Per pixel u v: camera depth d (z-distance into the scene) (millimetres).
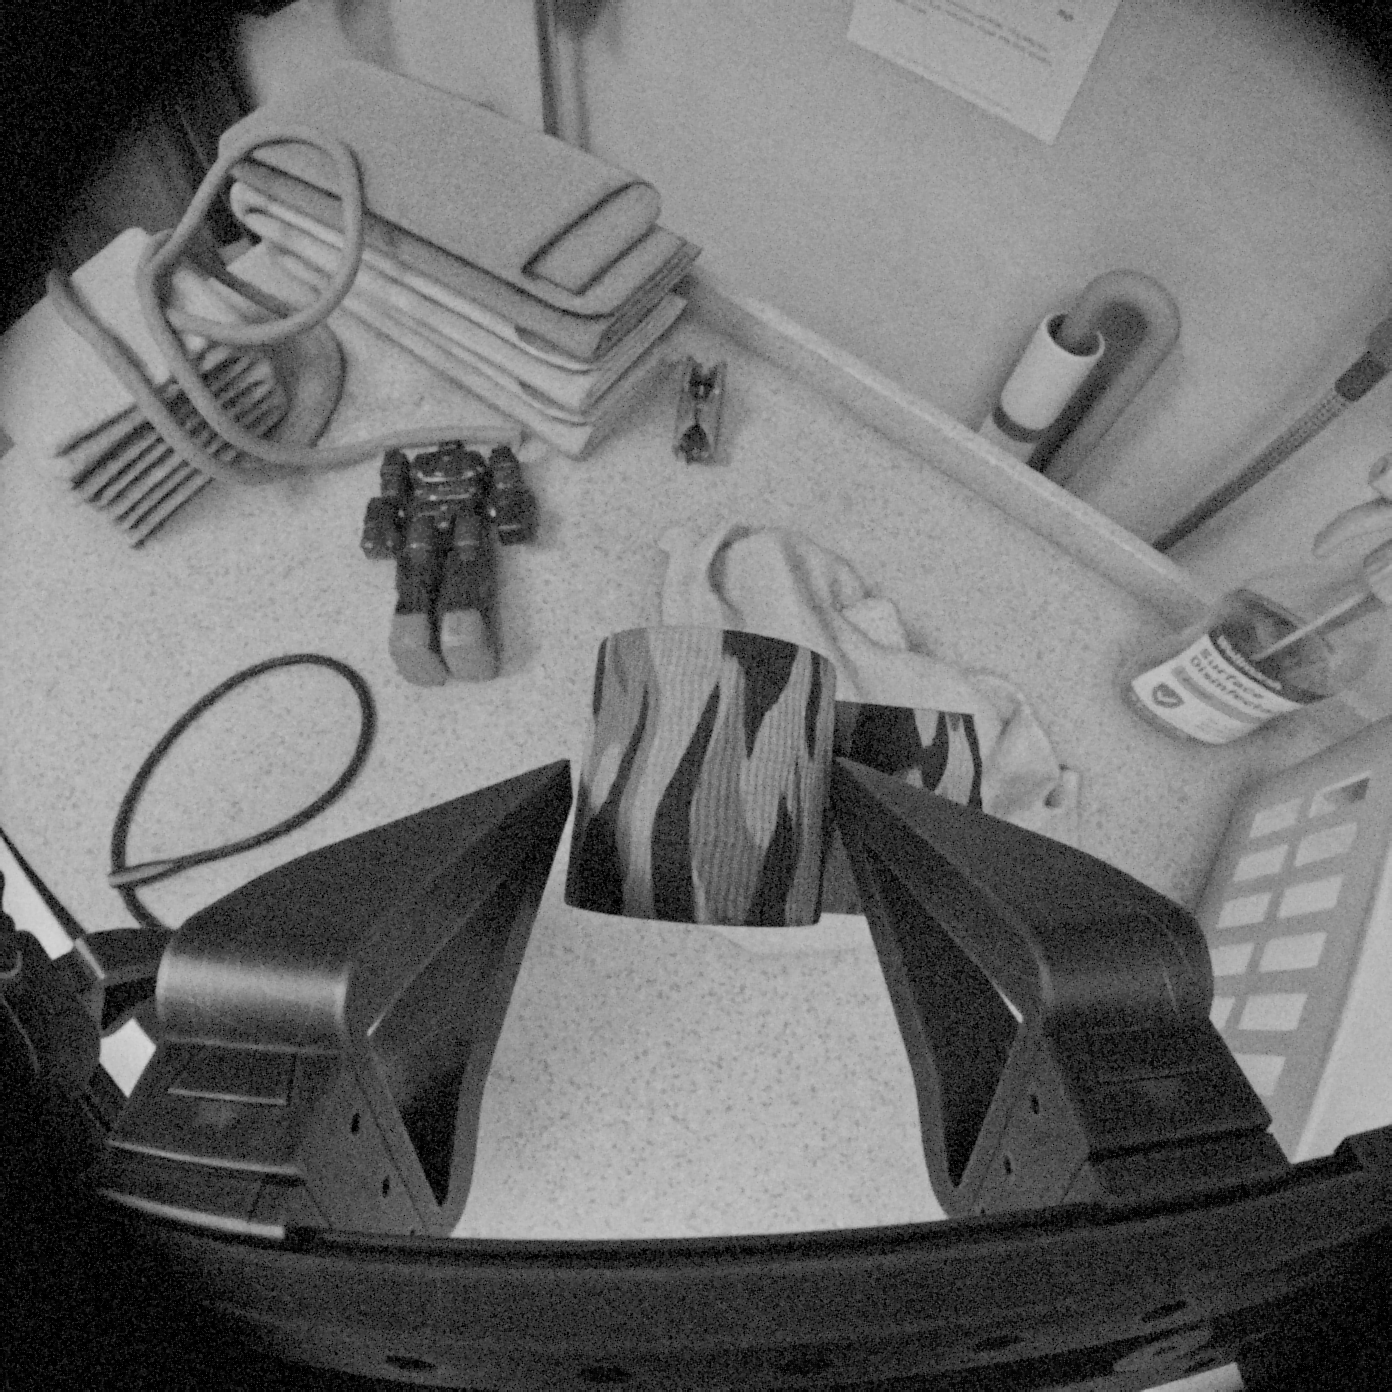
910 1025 107
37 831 388
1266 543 586
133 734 419
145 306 381
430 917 82
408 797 435
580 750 461
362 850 88
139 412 397
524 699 468
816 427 583
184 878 396
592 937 422
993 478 559
